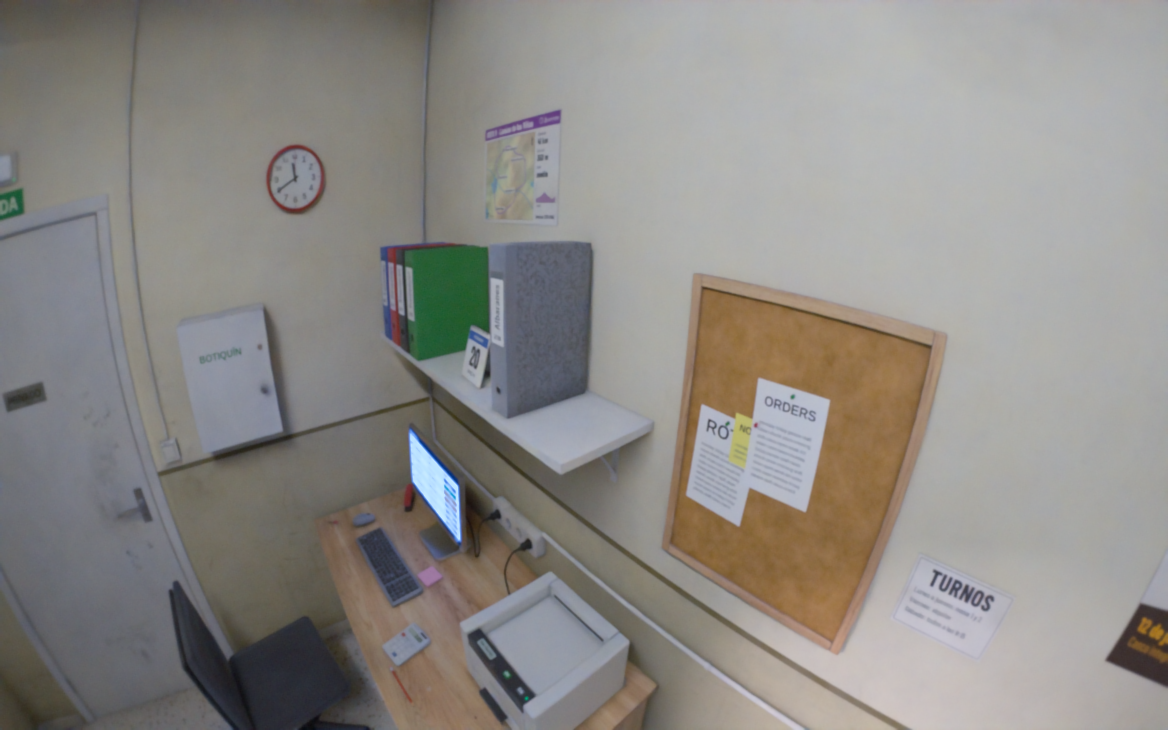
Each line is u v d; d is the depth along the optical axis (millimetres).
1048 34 285
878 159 552
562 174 1112
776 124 669
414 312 1287
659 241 921
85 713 850
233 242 1283
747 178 738
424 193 1809
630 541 1167
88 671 908
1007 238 423
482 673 1059
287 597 1715
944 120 455
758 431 804
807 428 724
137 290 1025
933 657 566
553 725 933
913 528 597
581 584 1394
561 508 1396
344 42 1351
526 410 1029
